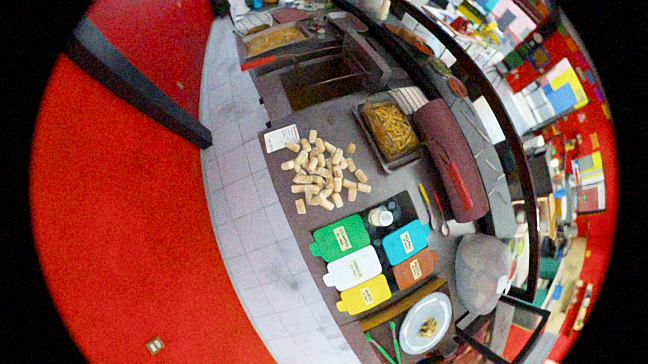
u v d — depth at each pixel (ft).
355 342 1.491
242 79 5.529
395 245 1.658
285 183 1.774
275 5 2.419
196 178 4.234
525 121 6.316
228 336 2.679
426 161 1.871
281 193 1.756
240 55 2.076
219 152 5.029
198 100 4.967
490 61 7.138
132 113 1.790
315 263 1.655
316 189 1.615
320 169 1.649
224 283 3.794
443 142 1.504
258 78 2.267
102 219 0.949
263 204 4.824
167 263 2.175
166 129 3.065
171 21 2.340
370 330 1.327
